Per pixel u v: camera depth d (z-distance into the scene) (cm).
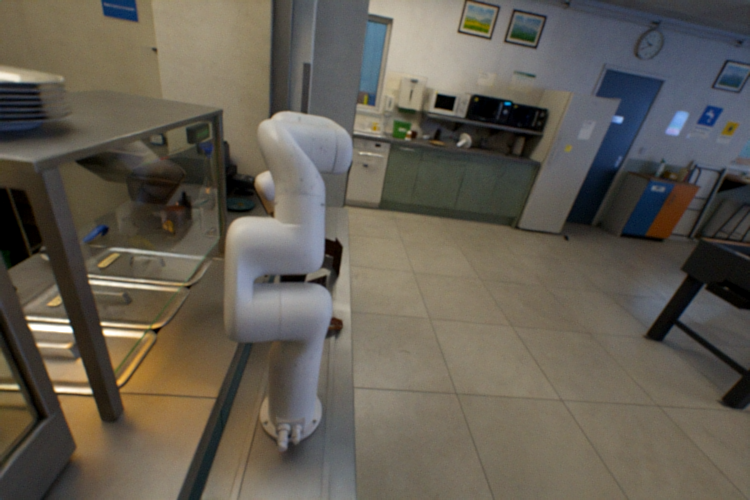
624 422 188.9
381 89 431.9
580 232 489.3
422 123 427.3
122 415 57.6
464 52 406.1
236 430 64.0
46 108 43.2
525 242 417.2
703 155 485.5
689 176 493.7
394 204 438.7
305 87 152.6
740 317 327.8
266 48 144.8
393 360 203.2
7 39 197.4
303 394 60.5
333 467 60.8
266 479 57.3
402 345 216.2
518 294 298.8
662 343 265.7
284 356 56.3
